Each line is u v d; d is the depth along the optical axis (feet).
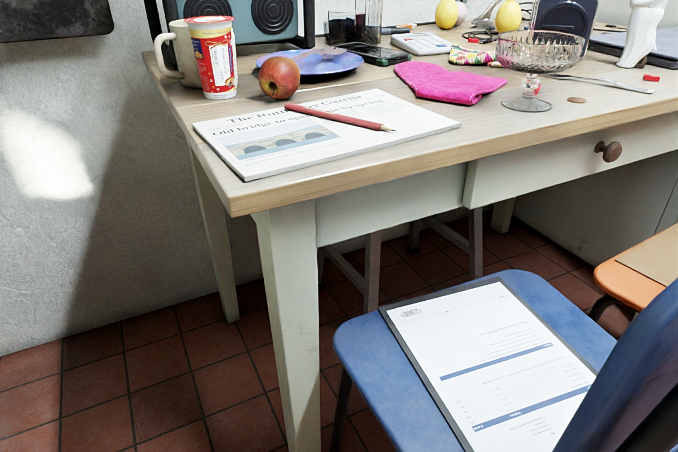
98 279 4.142
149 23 3.054
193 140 1.836
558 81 2.506
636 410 0.874
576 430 0.845
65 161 3.558
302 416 2.397
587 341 2.177
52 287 3.986
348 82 2.528
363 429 3.434
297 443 2.493
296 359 2.163
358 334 2.229
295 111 2.054
